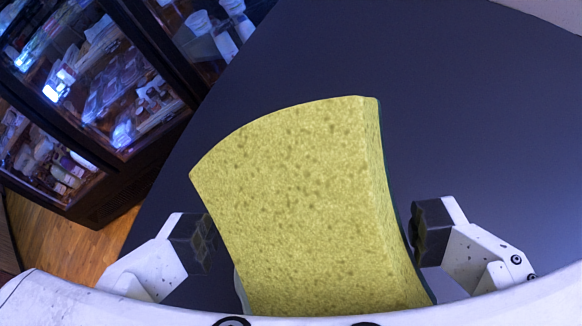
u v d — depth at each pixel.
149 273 0.078
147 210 0.491
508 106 0.373
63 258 1.697
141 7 0.793
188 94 1.209
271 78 0.547
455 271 0.072
